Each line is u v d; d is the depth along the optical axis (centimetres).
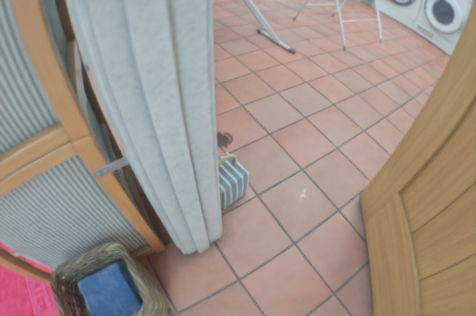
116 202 40.9
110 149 57.8
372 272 61.9
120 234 53.3
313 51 146.2
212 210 54.5
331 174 87.2
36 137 24.6
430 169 45.1
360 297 59.5
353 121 106.4
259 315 57.1
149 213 74.4
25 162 24.6
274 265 66.4
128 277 48.6
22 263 36.1
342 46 156.5
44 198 32.3
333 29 176.8
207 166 41.2
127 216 45.8
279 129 100.3
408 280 44.2
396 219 55.4
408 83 135.3
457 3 148.9
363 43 165.9
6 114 20.2
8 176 23.5
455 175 36.4
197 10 21.1
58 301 35.0
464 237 30.9
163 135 28.9
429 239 41.6
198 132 34.1
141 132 28.1
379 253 60.5
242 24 167.5
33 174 26.4
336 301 59.2
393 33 197.3
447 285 31.7
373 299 57.1
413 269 43.6
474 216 29.3
